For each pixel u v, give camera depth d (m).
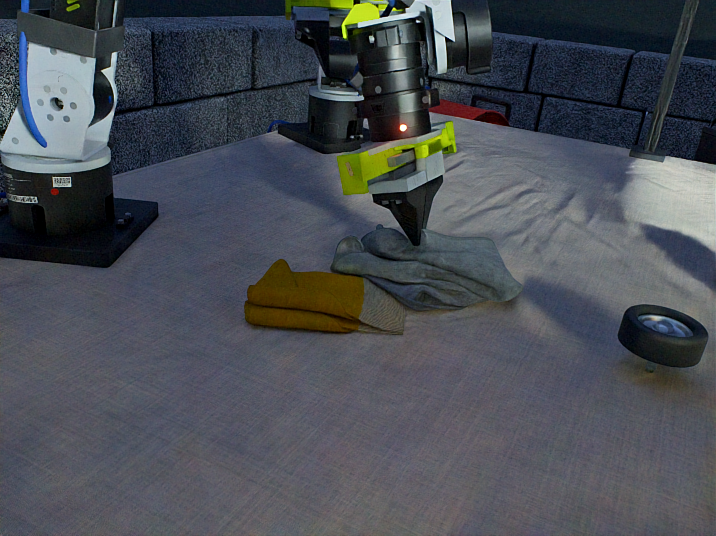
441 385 0.460
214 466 0.366
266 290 0.511
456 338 0.523
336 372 0.463
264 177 0.868
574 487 0.378
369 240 0.639
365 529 0.335
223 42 2.846
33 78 0.548
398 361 0.484
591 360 0.512
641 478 0.391
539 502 0.364
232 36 2.890
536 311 0.581
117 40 0.582
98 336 0.477
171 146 2.700
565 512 0.359
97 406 0.404
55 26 0.528
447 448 0.399
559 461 0.398
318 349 0.489
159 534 0.320
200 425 0.397
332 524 0.336
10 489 0.338
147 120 2.539
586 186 0.978
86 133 0.570
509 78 3.900
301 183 0.859
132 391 0.421
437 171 0.605
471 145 1.155
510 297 0.565
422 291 0.558
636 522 0.358
